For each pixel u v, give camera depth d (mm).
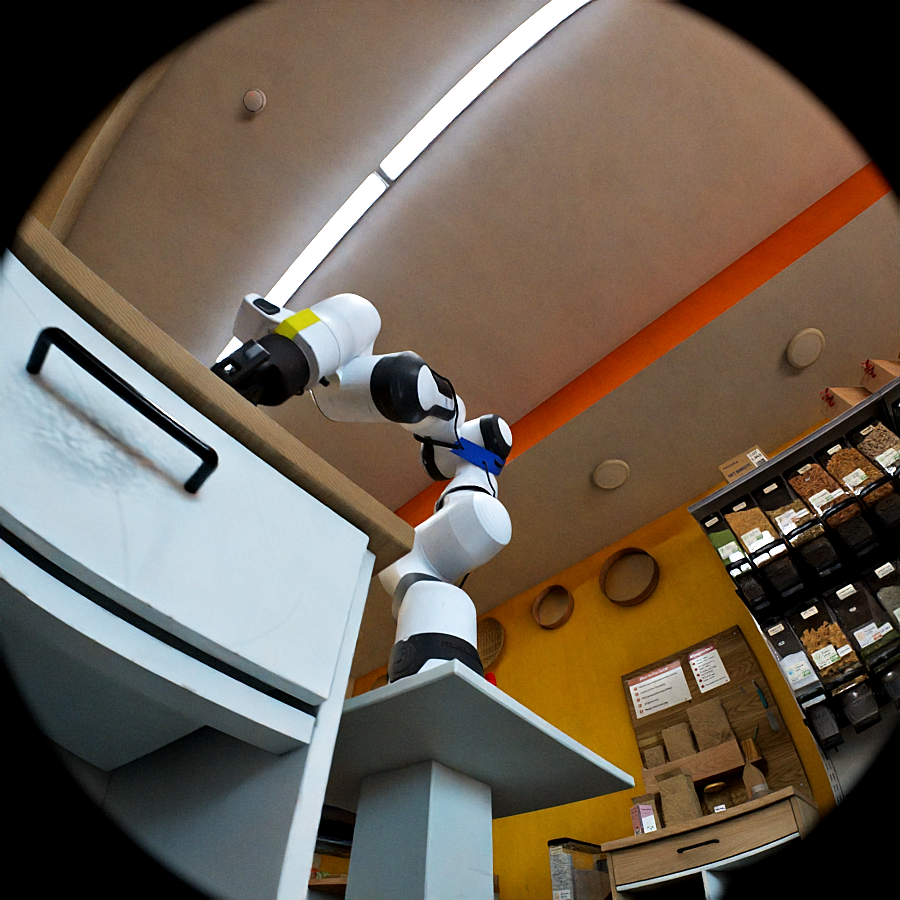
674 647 2261
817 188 2040
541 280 2391
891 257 1872
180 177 2064
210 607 245
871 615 1627
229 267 2345
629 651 2431
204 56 1729
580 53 1774
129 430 263
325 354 531
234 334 537
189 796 324
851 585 1418
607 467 2621
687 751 1822
